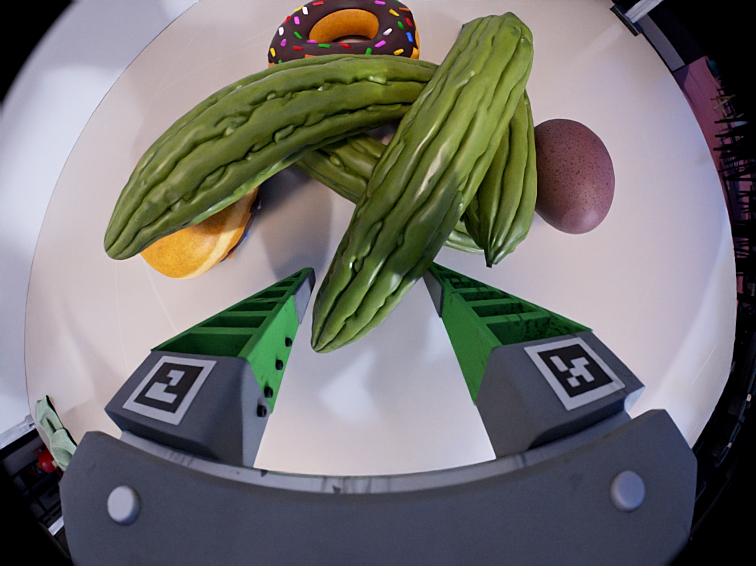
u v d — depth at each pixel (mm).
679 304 146
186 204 53
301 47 90
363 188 108
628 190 135
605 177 76
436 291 92
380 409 153
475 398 57
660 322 148
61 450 154
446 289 83
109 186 136
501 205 85
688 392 161
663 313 147
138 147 133
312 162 107
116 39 79
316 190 139
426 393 151
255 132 53
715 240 136
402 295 94
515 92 63
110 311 147
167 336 149
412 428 154
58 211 136
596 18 108
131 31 86
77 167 132
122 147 132
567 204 88
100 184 135
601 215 83
